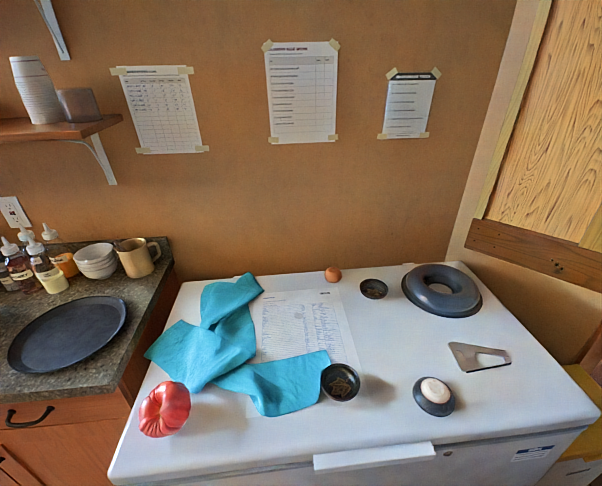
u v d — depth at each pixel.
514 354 0.830
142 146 0.977
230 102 0.936
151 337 0.994
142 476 0.621
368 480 0.755
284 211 1.149
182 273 1.252
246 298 1.011
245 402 0.729
